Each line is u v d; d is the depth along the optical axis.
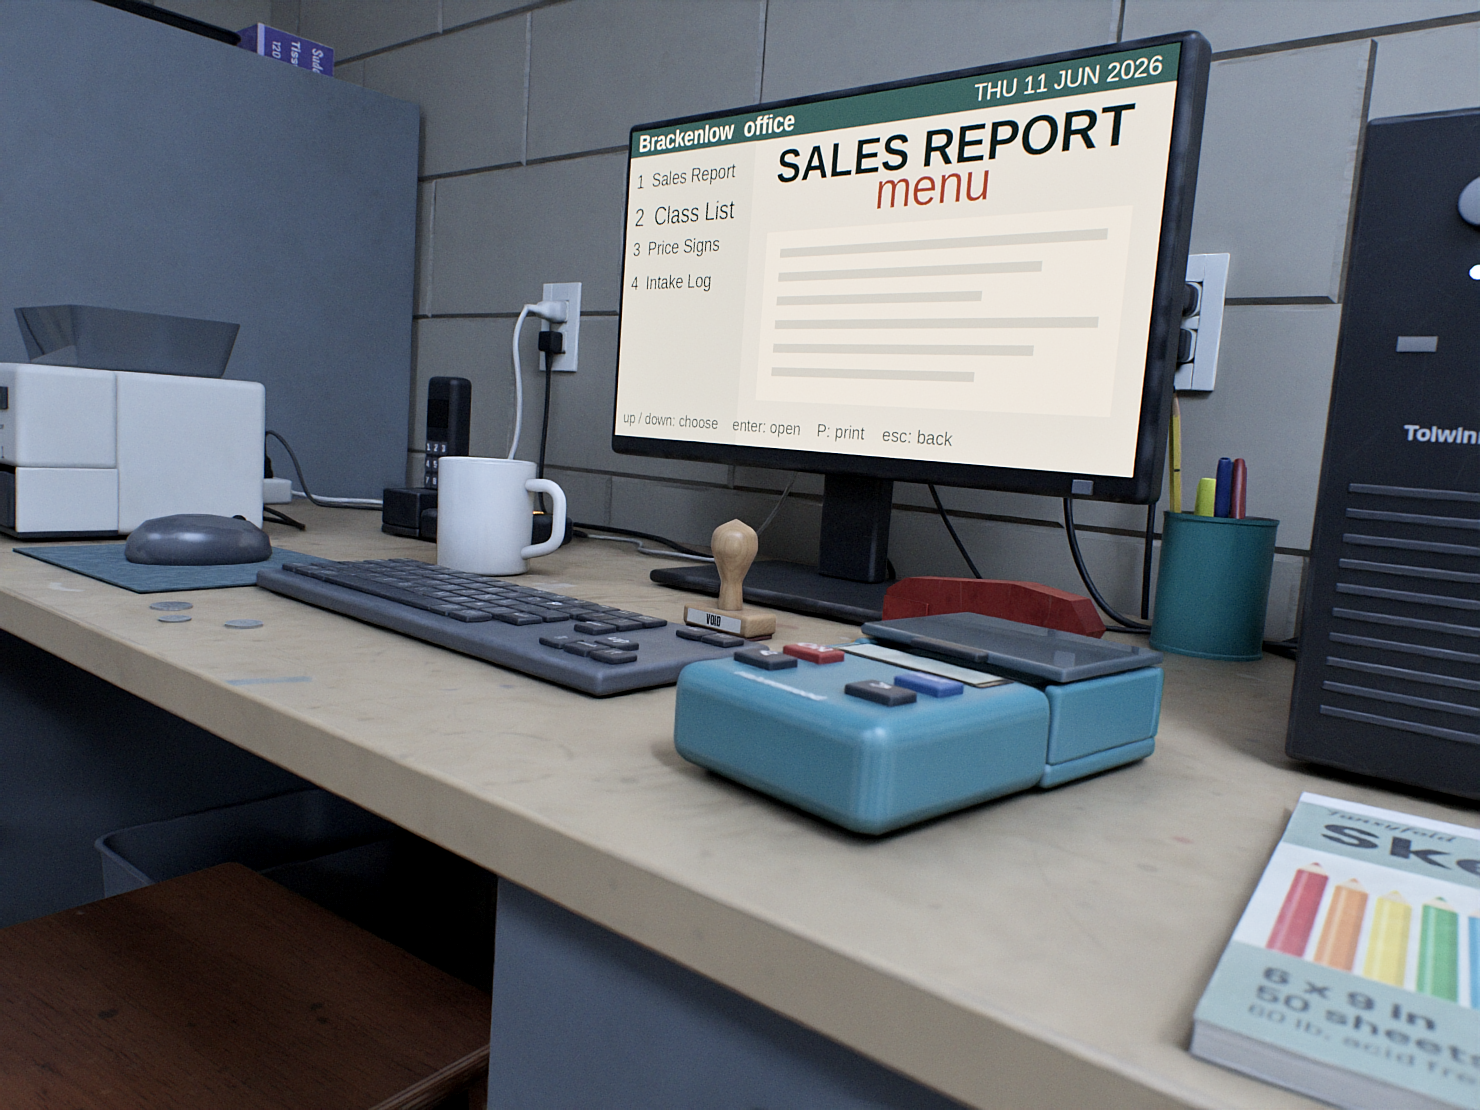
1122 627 0.851
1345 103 0.852
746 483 1.252
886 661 0.454
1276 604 0.898
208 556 0.845
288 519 1.119
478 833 0.398
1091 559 0.996
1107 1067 0.250
